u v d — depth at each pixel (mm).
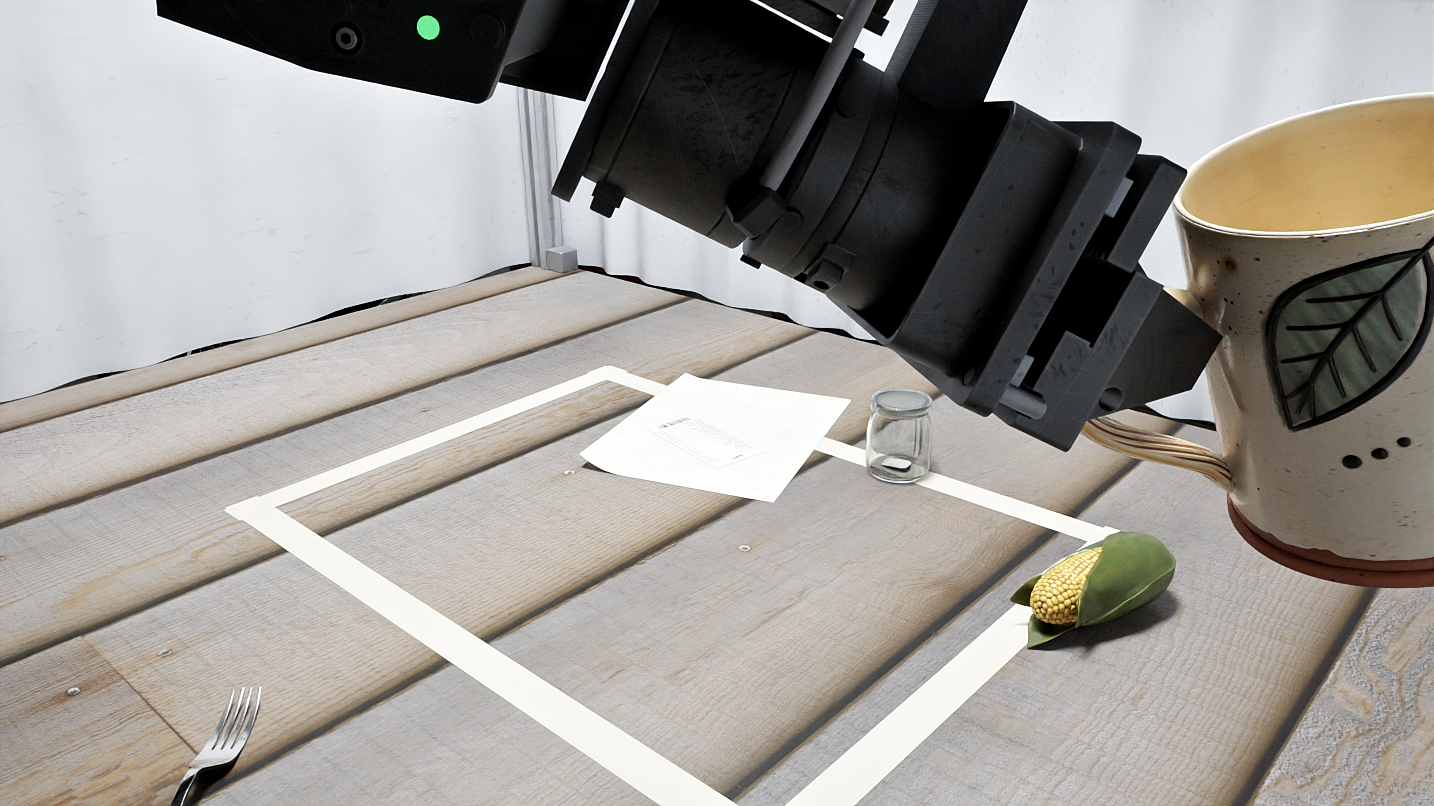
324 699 770
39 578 927
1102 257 249
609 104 250
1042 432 255
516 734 732
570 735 730
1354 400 264
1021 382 259
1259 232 258
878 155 252
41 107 1267
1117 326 250
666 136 247
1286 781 682
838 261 259
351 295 1646
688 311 1606
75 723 749
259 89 1446
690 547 962
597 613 867
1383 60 996
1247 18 1057
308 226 1553
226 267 1474
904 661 803
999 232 244
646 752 714
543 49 286
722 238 271
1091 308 260
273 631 849
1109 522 995
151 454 1159
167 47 1354
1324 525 289
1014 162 240
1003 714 745
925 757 706
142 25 1328
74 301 1349
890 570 922
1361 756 702
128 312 1383
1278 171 316
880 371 1364
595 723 741
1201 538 965
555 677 790
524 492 1066
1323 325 258
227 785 690
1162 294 257
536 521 1010
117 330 1382
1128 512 1012
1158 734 724
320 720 748
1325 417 271
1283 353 270
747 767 700
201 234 1443
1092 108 1177
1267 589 887
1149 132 1157
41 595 902
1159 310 259
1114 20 1133
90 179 1315
